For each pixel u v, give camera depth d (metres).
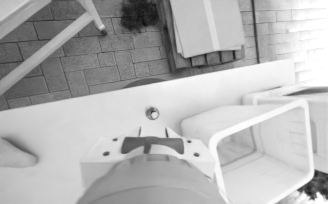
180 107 0.427
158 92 0.402
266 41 1.156
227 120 0.278
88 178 0.113
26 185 0.329
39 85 0.732
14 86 0.702
